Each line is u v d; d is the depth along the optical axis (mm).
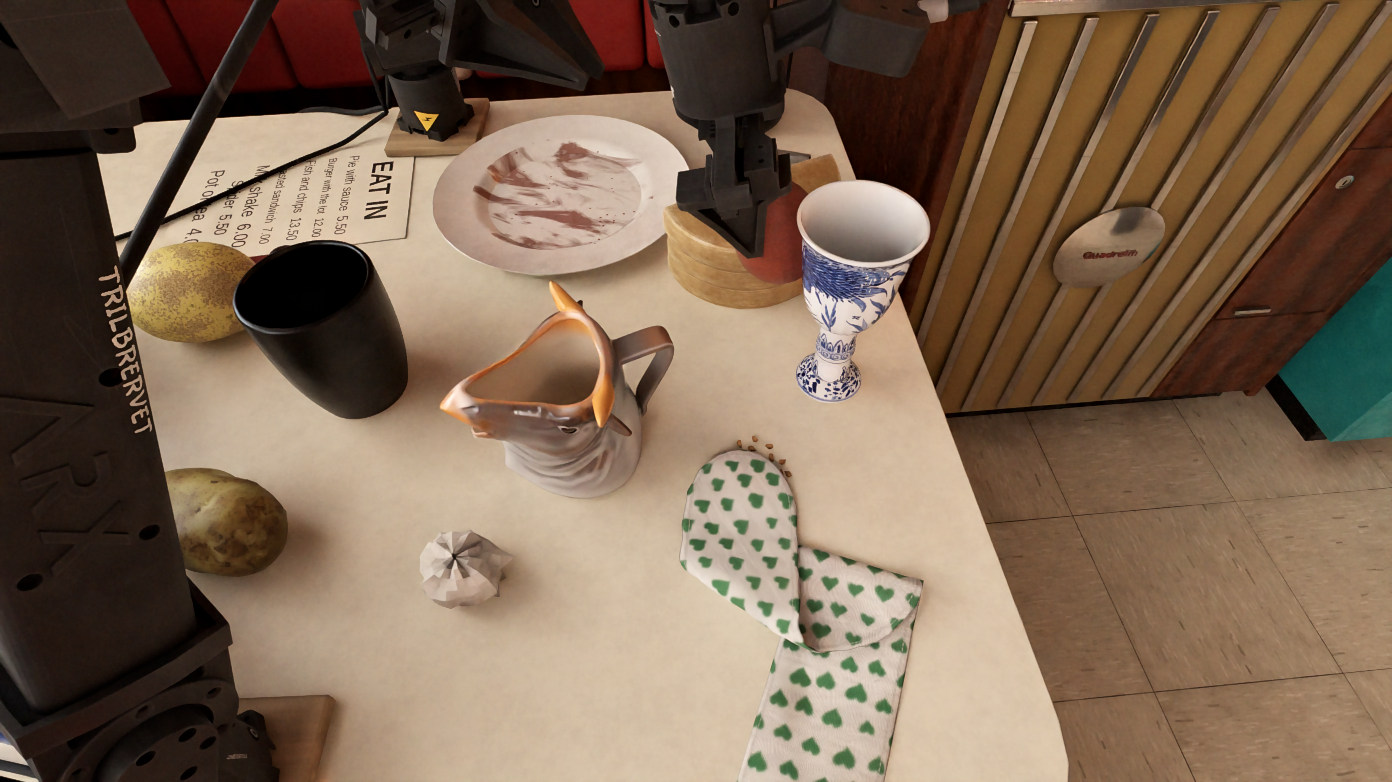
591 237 616
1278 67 827
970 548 439
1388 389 1176
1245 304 1151
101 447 204
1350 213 1014
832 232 448
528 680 395
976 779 362
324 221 640
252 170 689
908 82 976
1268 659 1114
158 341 555
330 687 394
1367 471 1318
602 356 408
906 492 464
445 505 463
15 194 161
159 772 265
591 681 394
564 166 680
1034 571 1208
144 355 546
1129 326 1175
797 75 1423
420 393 520
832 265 397
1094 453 1351
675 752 372
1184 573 1202
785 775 362
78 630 225
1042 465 1336
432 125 688
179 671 258
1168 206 979
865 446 486
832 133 716
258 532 412
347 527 454
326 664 402
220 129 736
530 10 445
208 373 534
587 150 691
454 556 433
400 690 393
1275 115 878
